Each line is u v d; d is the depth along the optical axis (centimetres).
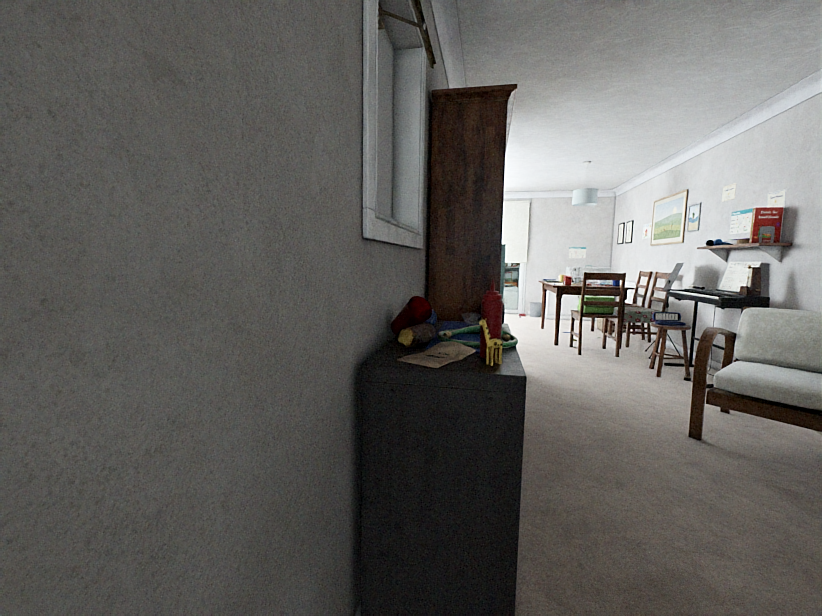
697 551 138.3
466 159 191.3
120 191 33.1
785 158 302.7
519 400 87.6
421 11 118.7
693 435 228.2
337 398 84.7
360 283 97.4
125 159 33.4
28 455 27.0
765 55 244.9
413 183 169.4
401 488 95.6
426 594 97.3
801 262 283.6
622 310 459.5
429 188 204.0
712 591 121.4
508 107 197.2
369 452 96.3
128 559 35.1
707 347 220.8
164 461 38.8
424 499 94.7
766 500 169.0
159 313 37.5
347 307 88.8
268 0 53.5
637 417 258.5
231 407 48.9
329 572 83.8
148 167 35.7
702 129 380.0
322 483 78.3
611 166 529.6
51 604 28.9
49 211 27.8
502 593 93.3
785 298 297.5
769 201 318.1
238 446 50.6
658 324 356.0
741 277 336.3
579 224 720.2
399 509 96.3
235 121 47.6
